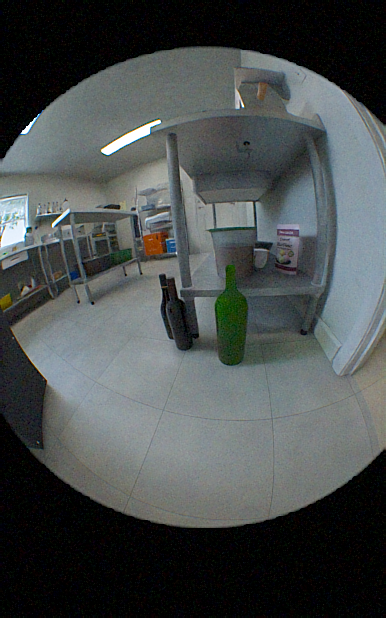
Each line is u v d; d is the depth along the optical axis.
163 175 2.401
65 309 0.941
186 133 0.294
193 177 0.704
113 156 1.574
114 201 2.755
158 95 0.486
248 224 2.481
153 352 0.520
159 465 0.131
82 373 0.366
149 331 0.655
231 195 0.889
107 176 2.248
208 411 0.289
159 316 0.784
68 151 0.751
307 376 0.324
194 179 0.709
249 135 0.304
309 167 0.353
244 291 0.460
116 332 0.647
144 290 1.214
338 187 0.245
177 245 0.443
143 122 0.954
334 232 0.340
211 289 0.478
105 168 1.869
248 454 0.156
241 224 2.609
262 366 0.411
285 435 0.178
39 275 1.304
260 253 0.623
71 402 0.228
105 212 1.041
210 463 0.145
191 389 0.361
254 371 0.399
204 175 0.692
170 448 0.182
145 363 0.463
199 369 0.435
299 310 0.659
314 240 0.487
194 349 0.529
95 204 2.449
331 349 0.347
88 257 1.111
